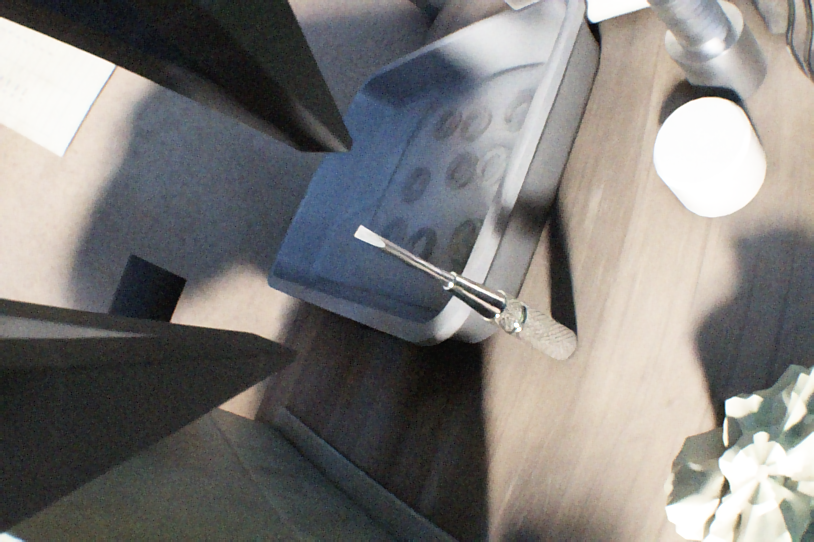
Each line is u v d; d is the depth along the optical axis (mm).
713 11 115
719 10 116
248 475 174
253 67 53
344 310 213
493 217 160
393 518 177
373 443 213
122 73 273
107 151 275
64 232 266
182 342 59
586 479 130
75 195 267
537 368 161
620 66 183
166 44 55
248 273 332
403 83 309
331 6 343
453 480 169
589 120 187
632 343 137
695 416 112
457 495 164
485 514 152
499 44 230
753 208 118
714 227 127
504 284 170
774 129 118
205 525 115
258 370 63
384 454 204
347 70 356
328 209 325
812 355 92
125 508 101
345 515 174
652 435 120
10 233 245
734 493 70
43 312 54
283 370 316
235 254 327
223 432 218
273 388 318
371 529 169
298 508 161
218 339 66
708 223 129
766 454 68
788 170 111
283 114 65
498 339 181
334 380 260
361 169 330
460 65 262
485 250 157
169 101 293
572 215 176
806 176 106
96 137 270
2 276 244
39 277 259
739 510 70
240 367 60
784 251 106
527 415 156
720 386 110
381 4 364
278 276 308
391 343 233
